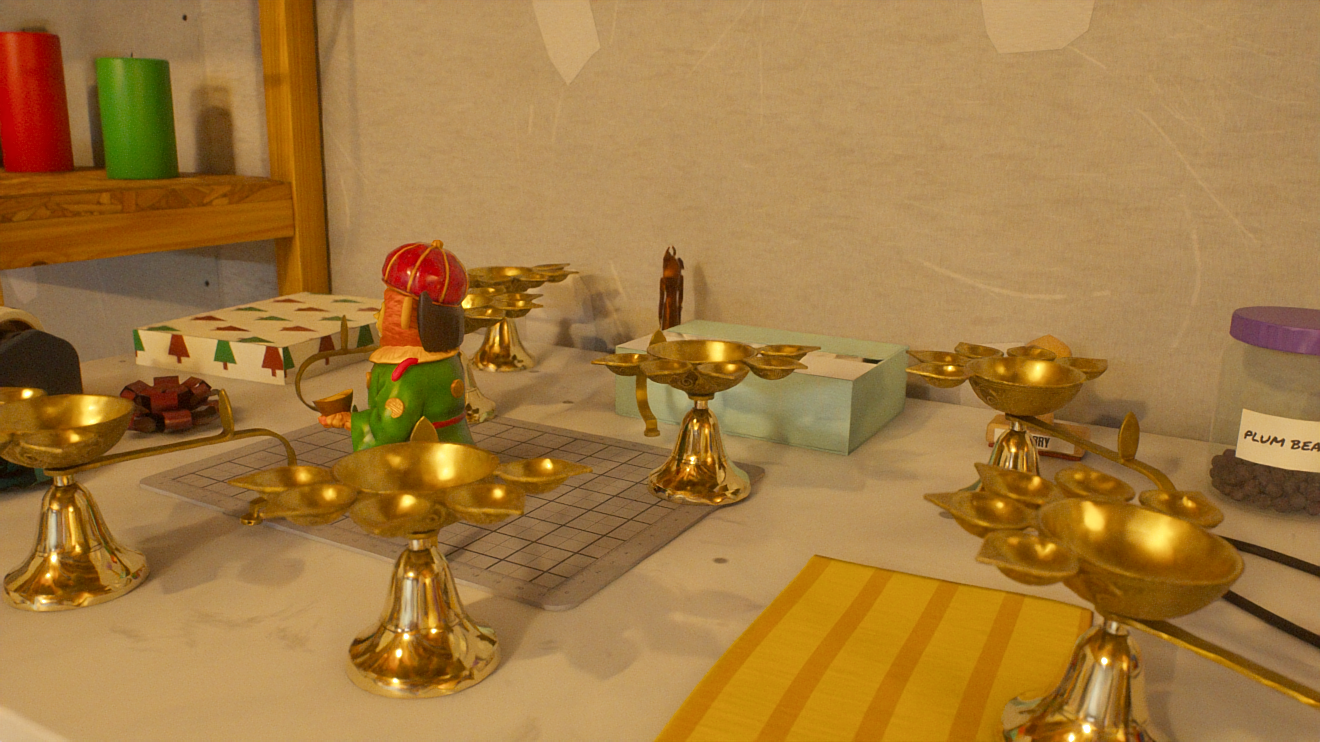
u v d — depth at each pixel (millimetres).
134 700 377
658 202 902
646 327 934
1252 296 691
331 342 858
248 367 824
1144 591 304
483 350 877
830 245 832
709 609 456
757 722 365
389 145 1041
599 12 893
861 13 782
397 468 415
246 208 1016
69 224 864
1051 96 728
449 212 1020
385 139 1042
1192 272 706
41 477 573
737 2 829
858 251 821
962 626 438
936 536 540
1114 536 355
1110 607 316
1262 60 661
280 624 435
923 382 817
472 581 473
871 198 807
